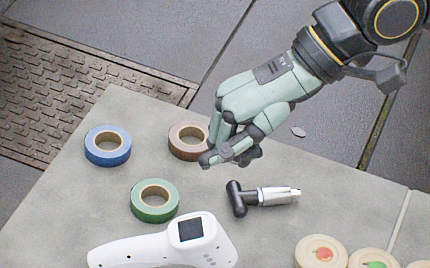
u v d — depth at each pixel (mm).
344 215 1295
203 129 1355
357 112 2614
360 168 2478
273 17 2862
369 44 991
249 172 1332
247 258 1231
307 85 1002
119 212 1264
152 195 1288
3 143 2422
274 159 1353
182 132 1358
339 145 2522
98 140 1339
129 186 1296
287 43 2786
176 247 1140
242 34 2795
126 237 1237
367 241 1268
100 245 1224
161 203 1280
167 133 1369
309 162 1355
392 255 1255
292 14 2879
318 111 2603
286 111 1006
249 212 1283
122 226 1248
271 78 1004
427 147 2545
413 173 2476
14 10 2776
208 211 1278
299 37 1005
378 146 2531
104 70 2639
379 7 960
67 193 1278
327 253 1224
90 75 2620
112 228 1244
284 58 1015
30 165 2380
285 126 2552
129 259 1154
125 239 1161
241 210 1257
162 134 1367
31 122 2481
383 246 1264
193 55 2713
